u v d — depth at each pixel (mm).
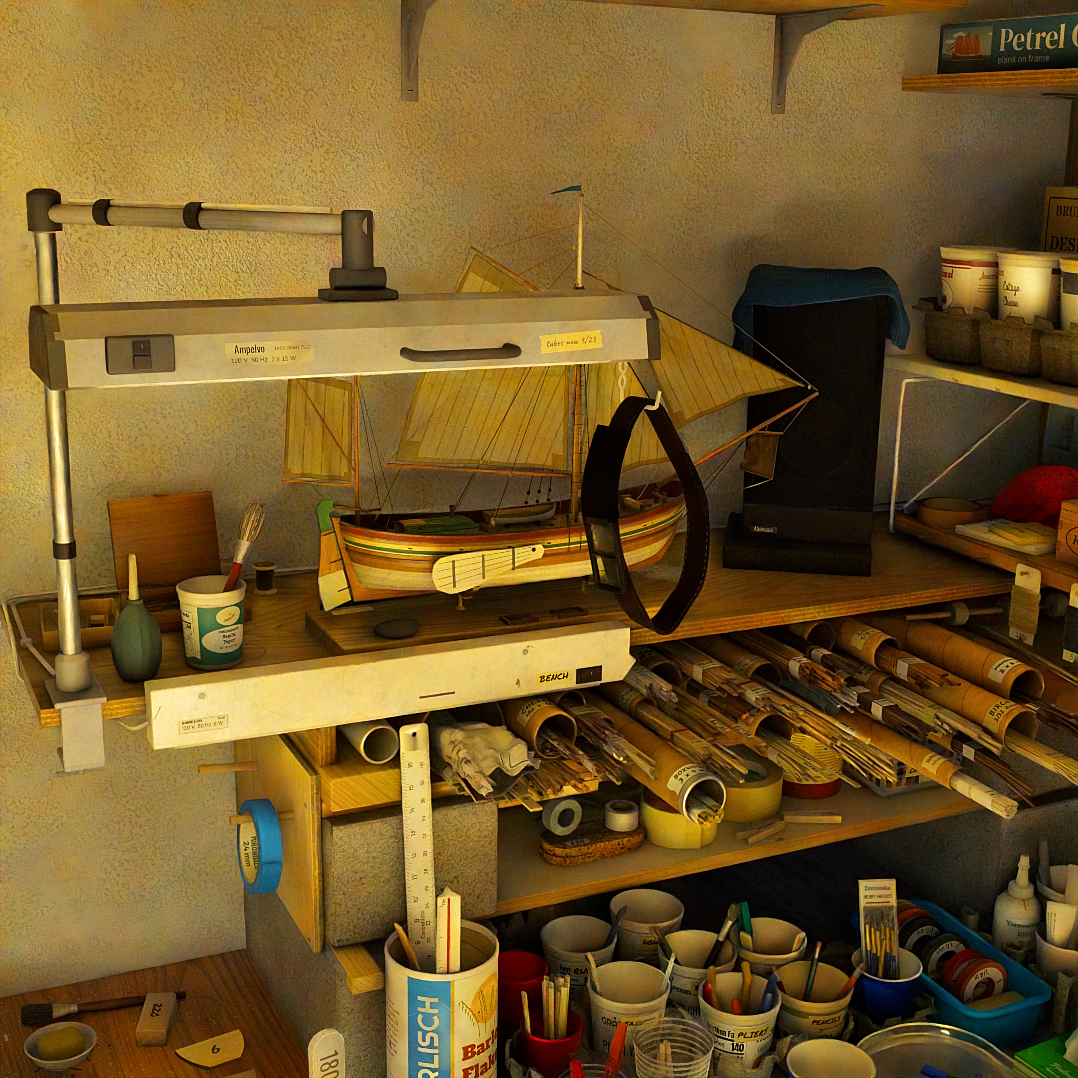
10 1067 1711
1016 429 2367
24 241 1660
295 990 1767
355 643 1564
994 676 1764
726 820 1922
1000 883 2024
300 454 1604
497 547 1626
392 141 1815
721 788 1547
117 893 1895
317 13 1739
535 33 1861
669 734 1637
